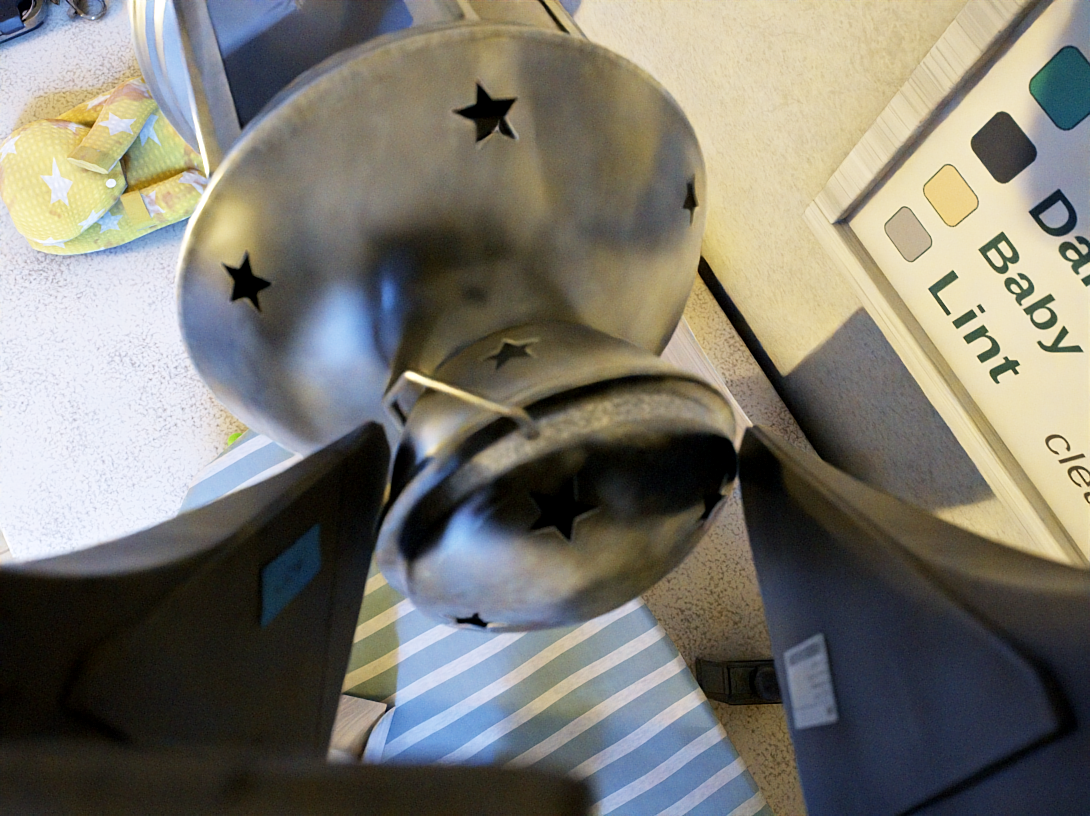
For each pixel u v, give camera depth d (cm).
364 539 14.0
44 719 6.0
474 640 47.4
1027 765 6.6
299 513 10.8
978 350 43.0
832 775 10.8
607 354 13.8
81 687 6.3
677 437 13.1
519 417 12.1
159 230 64.6
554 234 14.8
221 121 16.9
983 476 46.0
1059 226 35.0
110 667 6.6
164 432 60.4
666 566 14.7
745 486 14.9
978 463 45.8
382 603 47.6
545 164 14.4
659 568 14.5
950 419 46.2
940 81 35.6
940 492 54.0
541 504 18.8
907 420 53.4
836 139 46.5
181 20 19.5
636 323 17.2
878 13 39.5
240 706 9.2
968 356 43.9
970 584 7.3
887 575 8.9
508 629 15.1
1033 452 43.0
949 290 42.8
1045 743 6.3
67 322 62.1
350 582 13.3
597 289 15.9
